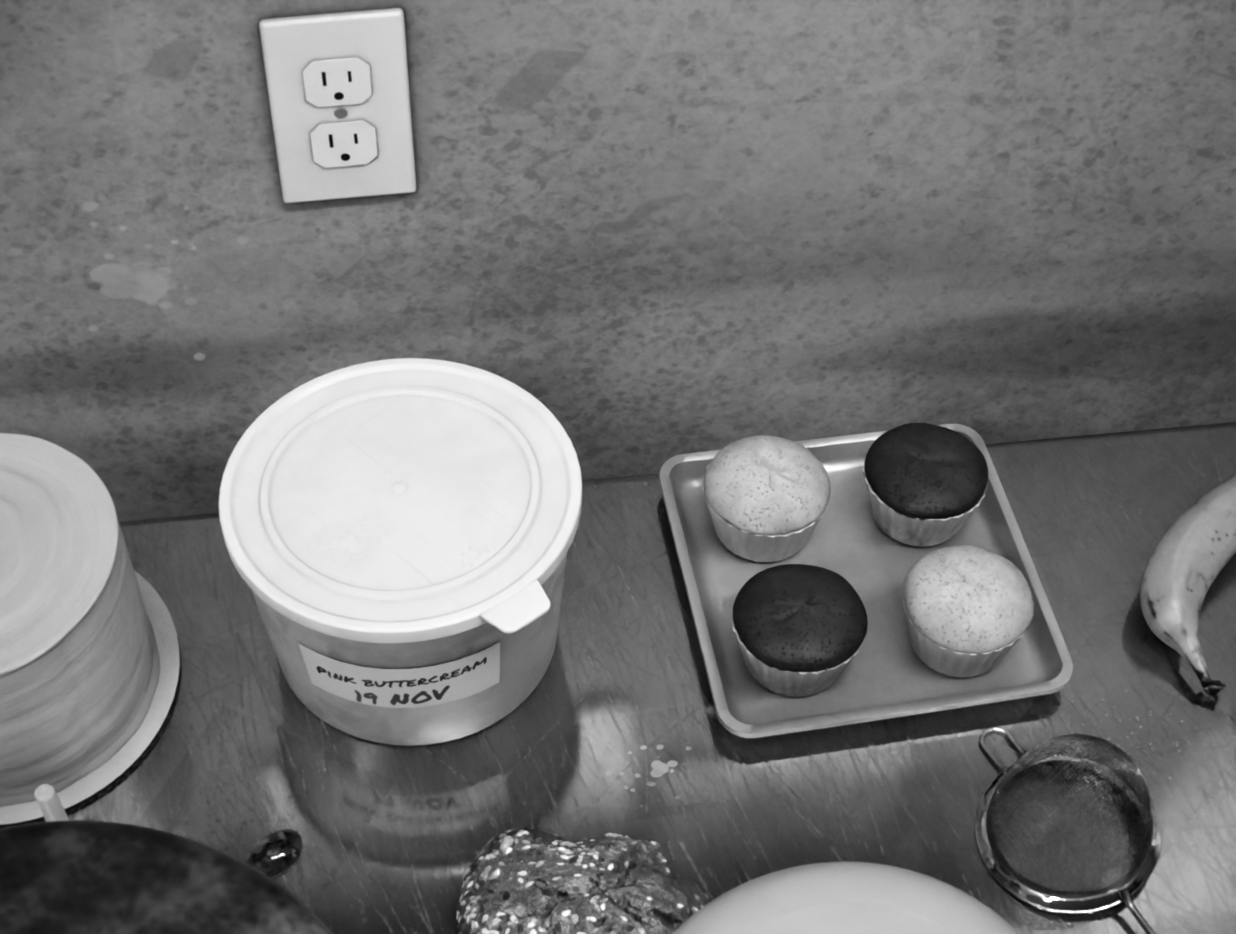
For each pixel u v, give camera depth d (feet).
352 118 2.850
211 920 1.605
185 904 1.614
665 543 3.076
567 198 3.071
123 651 2.675
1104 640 2.952
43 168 2.850
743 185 3.102
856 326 3.411
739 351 3.421
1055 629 2.901
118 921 1.598
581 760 2.779
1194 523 2.968
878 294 3.353
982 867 2.660
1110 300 3.450
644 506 3.131
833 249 3.248
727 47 2.869
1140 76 3.021
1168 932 2.583
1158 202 3.262
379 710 2.696
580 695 2.861
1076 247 3.326
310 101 2.805
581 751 2.790
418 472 2.690
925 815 2.721
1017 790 2.598
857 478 3.178
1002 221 3.249
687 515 3.109
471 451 2.721
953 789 2.753
